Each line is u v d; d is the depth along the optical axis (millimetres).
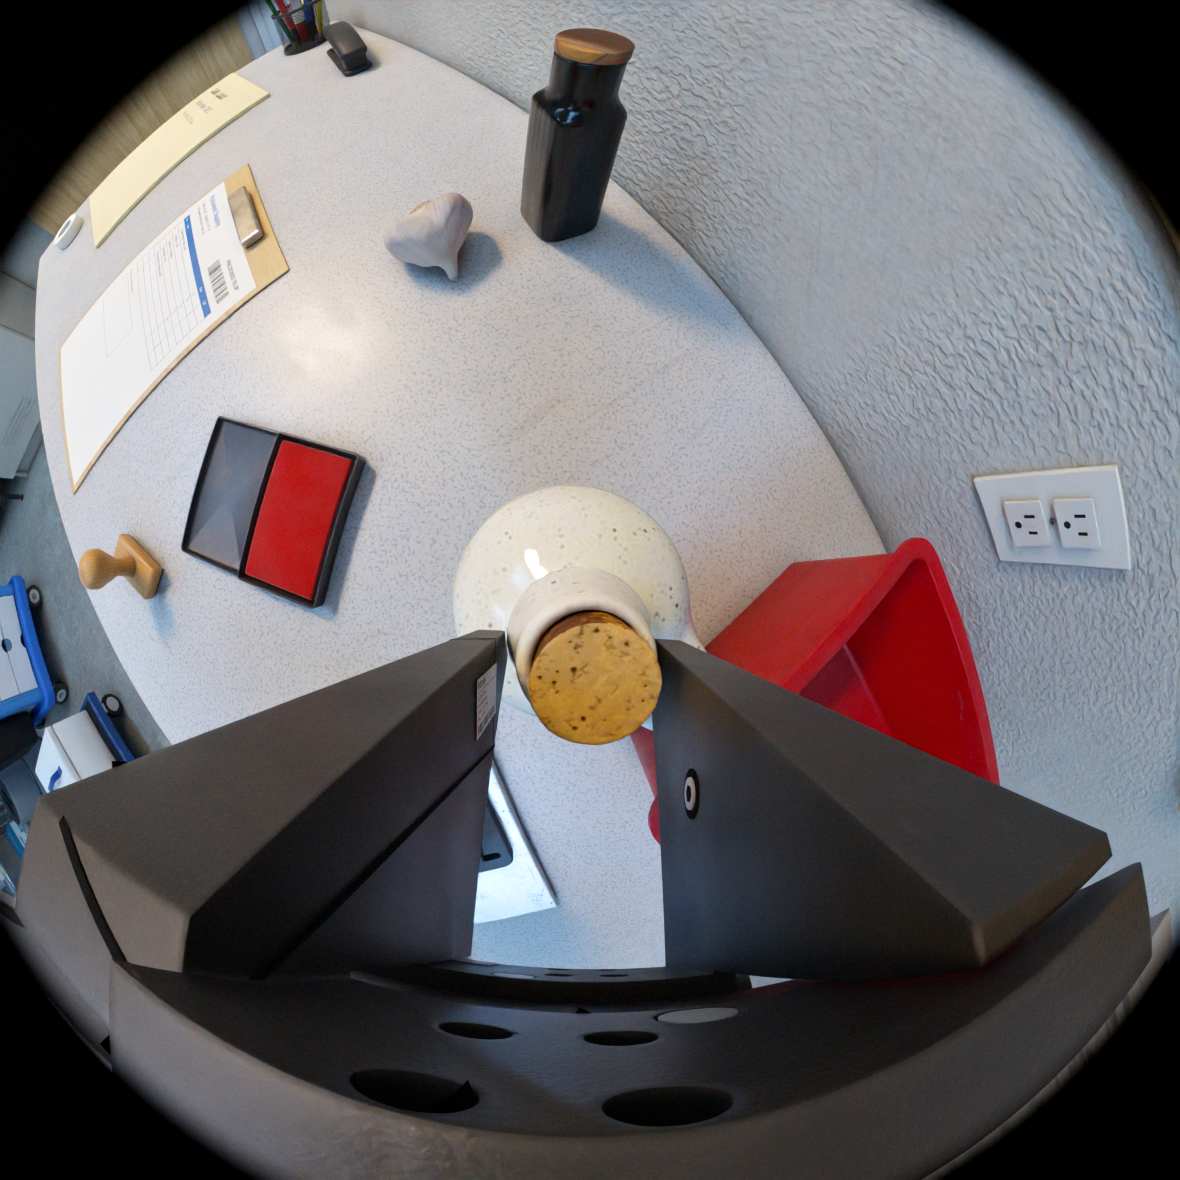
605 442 297
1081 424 120
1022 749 288
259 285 229
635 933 343
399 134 231
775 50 89
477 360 275
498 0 113
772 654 237
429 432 275
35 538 758
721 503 315
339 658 277
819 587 258
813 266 217
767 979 578
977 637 296
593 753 316
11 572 705
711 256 283
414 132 234
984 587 261
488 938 317
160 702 246
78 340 174
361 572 275
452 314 268
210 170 184
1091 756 191
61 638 840
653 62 141
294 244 232
